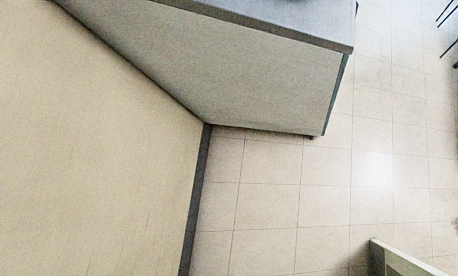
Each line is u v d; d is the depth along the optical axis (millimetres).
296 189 1253
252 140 1208
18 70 375
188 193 956
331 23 524
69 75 455
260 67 619
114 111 566
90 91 501
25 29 381
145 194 697
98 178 534
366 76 1581
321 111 919
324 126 1107
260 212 1161
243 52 557
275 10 474
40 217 421
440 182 1675
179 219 900
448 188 1695
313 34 500
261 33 495
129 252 647
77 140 480
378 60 1650
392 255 1017
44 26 407
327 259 1252
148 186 708
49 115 425
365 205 1401
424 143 1681
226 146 1154
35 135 405
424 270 750
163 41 519
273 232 1168
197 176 1025
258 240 1135
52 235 444
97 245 544
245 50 550
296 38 510
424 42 1879
